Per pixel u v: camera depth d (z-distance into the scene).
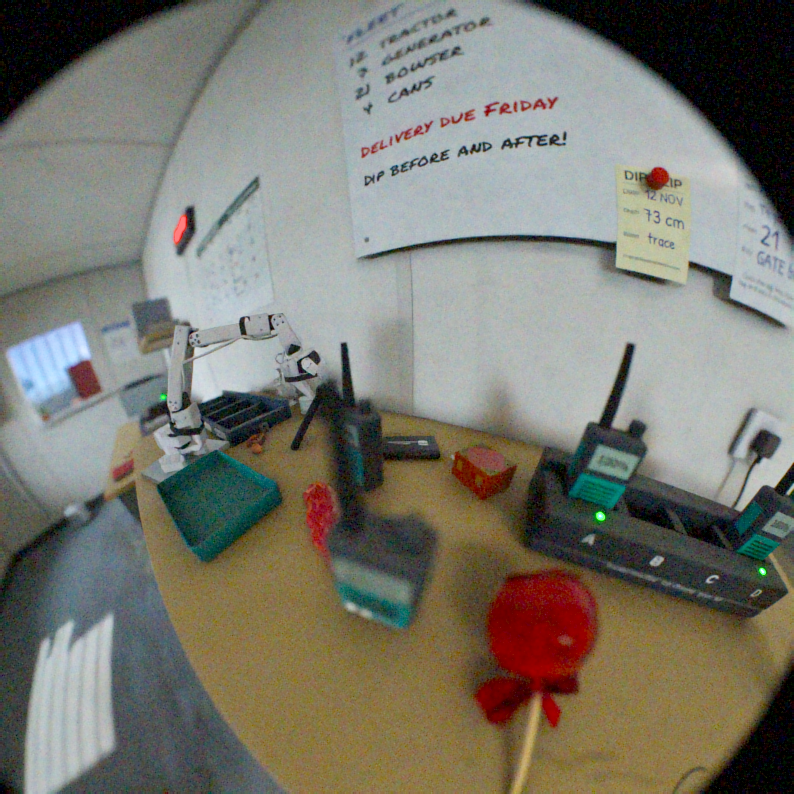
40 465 1.010
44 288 0.638
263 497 0.244
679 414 0.141
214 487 0.304
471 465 0.250
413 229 0.254
